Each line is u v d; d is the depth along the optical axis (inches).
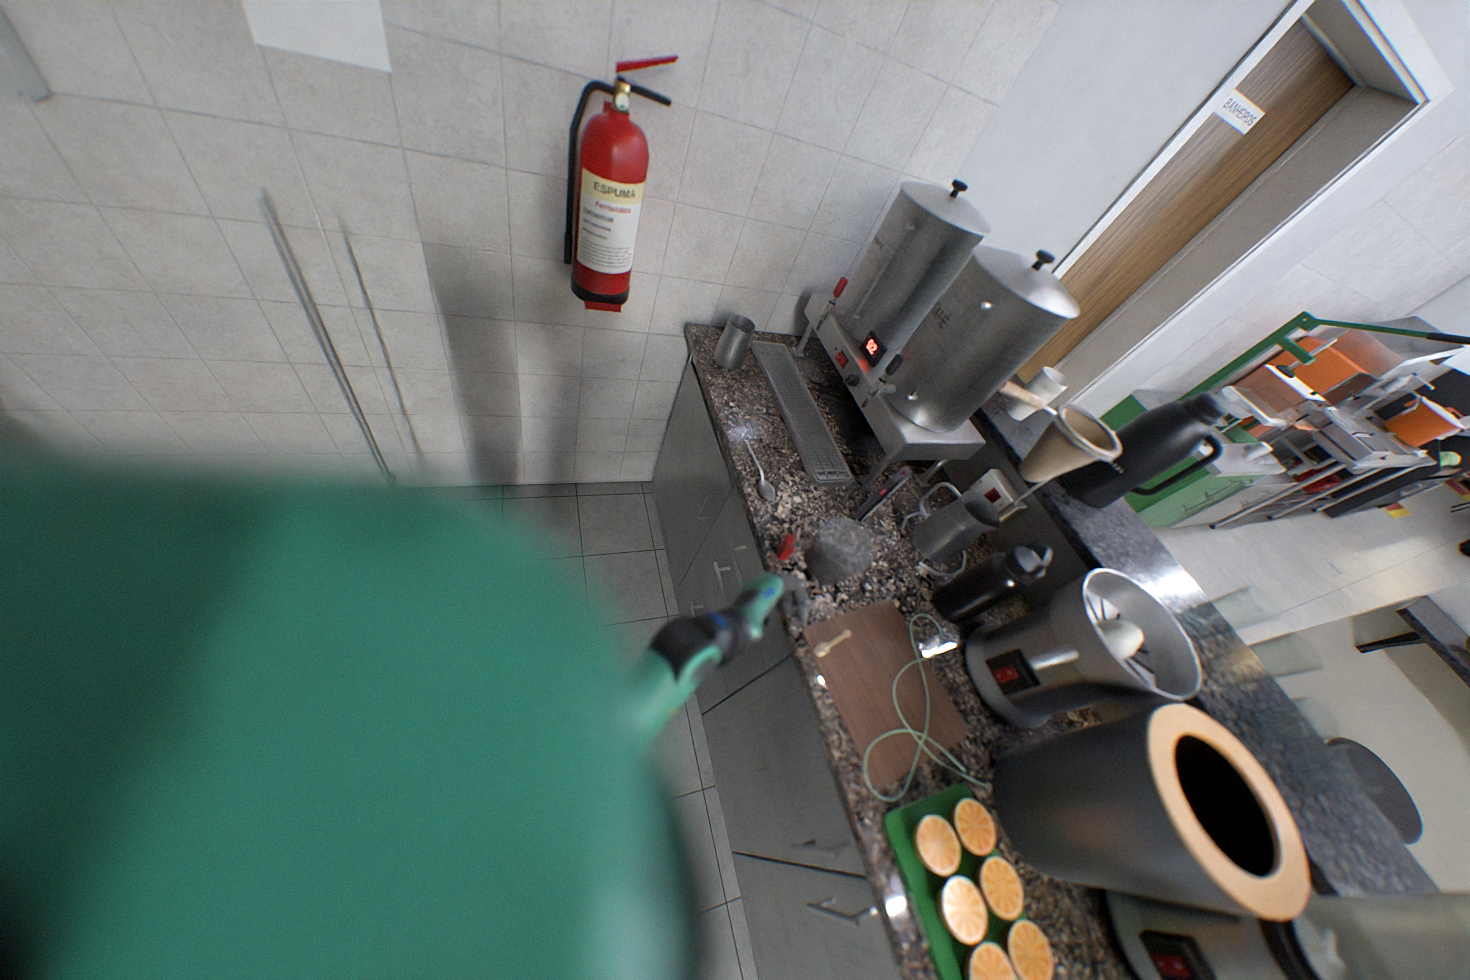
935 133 44.29
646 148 35.42
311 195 35.88
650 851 2.72
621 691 3.07
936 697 34.24
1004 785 30.46
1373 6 41.97
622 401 64.66
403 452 62.05
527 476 73.21
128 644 2.30
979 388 37.58
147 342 41.39
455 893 2.16
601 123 33.30
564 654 2.99
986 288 32.91
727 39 34.54
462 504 3.43
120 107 28.48
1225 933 23.04
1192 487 95.12
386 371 51.11
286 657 2.50
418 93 32.56
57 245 33.37
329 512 3.05
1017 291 31.46
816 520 41.57
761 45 35.36
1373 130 57.37
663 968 2.48
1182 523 122.66
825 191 46.69
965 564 44.01
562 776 2.59
